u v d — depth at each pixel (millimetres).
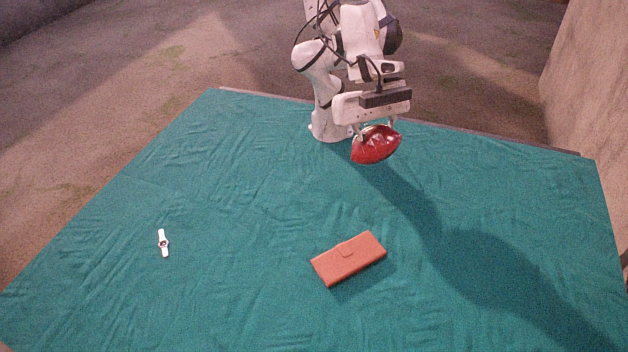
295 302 911
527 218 1064
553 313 844
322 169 1264
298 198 1170
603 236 996
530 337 807
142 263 1013
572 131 2076
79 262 1021
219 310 902
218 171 1282
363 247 992
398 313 876
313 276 963
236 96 1646
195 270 991
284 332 855
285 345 832
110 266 1008
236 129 1460
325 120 1314
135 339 851
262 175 1256
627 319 811
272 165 1291
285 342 837
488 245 1003
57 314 900
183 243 1060
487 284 916
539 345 791
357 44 774
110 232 1100
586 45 2088
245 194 1194
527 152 1281
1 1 4453
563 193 1128
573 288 887
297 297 921
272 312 894
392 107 848
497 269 946
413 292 914
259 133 1432
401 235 1045
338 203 1147
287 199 1169
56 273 994
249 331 860
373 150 849
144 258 1025
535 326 825
